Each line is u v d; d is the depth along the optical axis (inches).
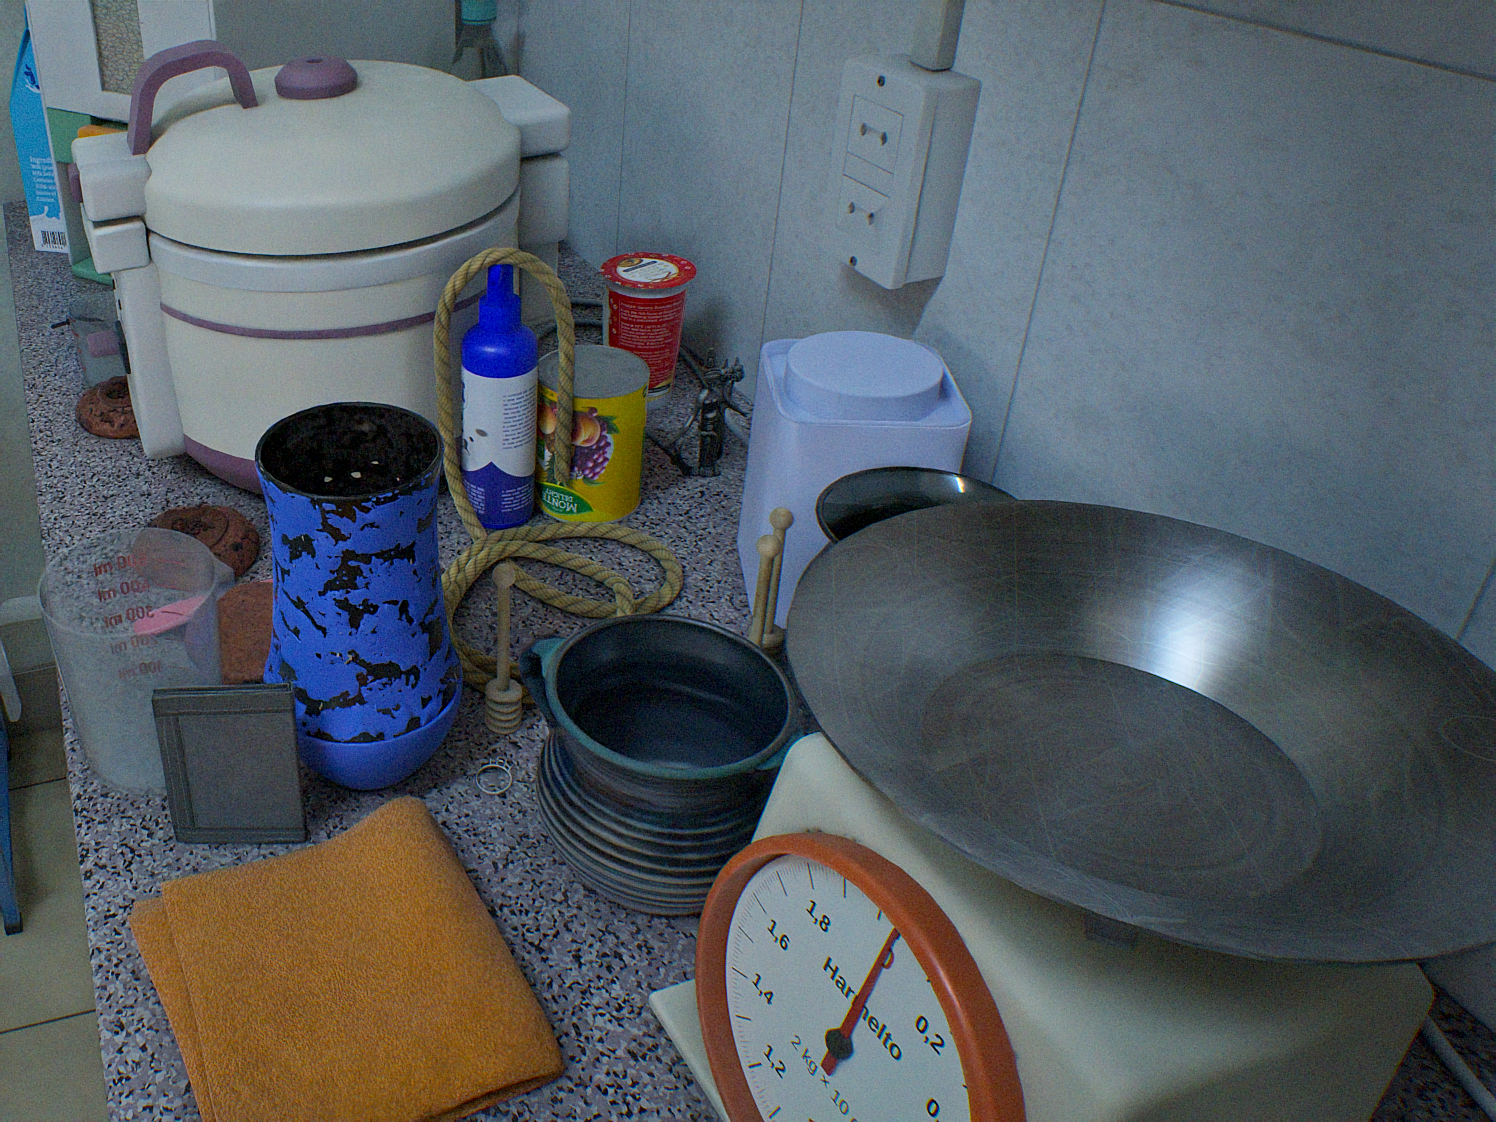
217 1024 22.26
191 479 38.95
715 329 41.78
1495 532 19.62
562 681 24.44
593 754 22.54
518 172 34.56
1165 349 24.89
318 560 24.07
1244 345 23.21
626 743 26.98
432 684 25.78
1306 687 17.01
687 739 26.64
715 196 40.30
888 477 27.06
